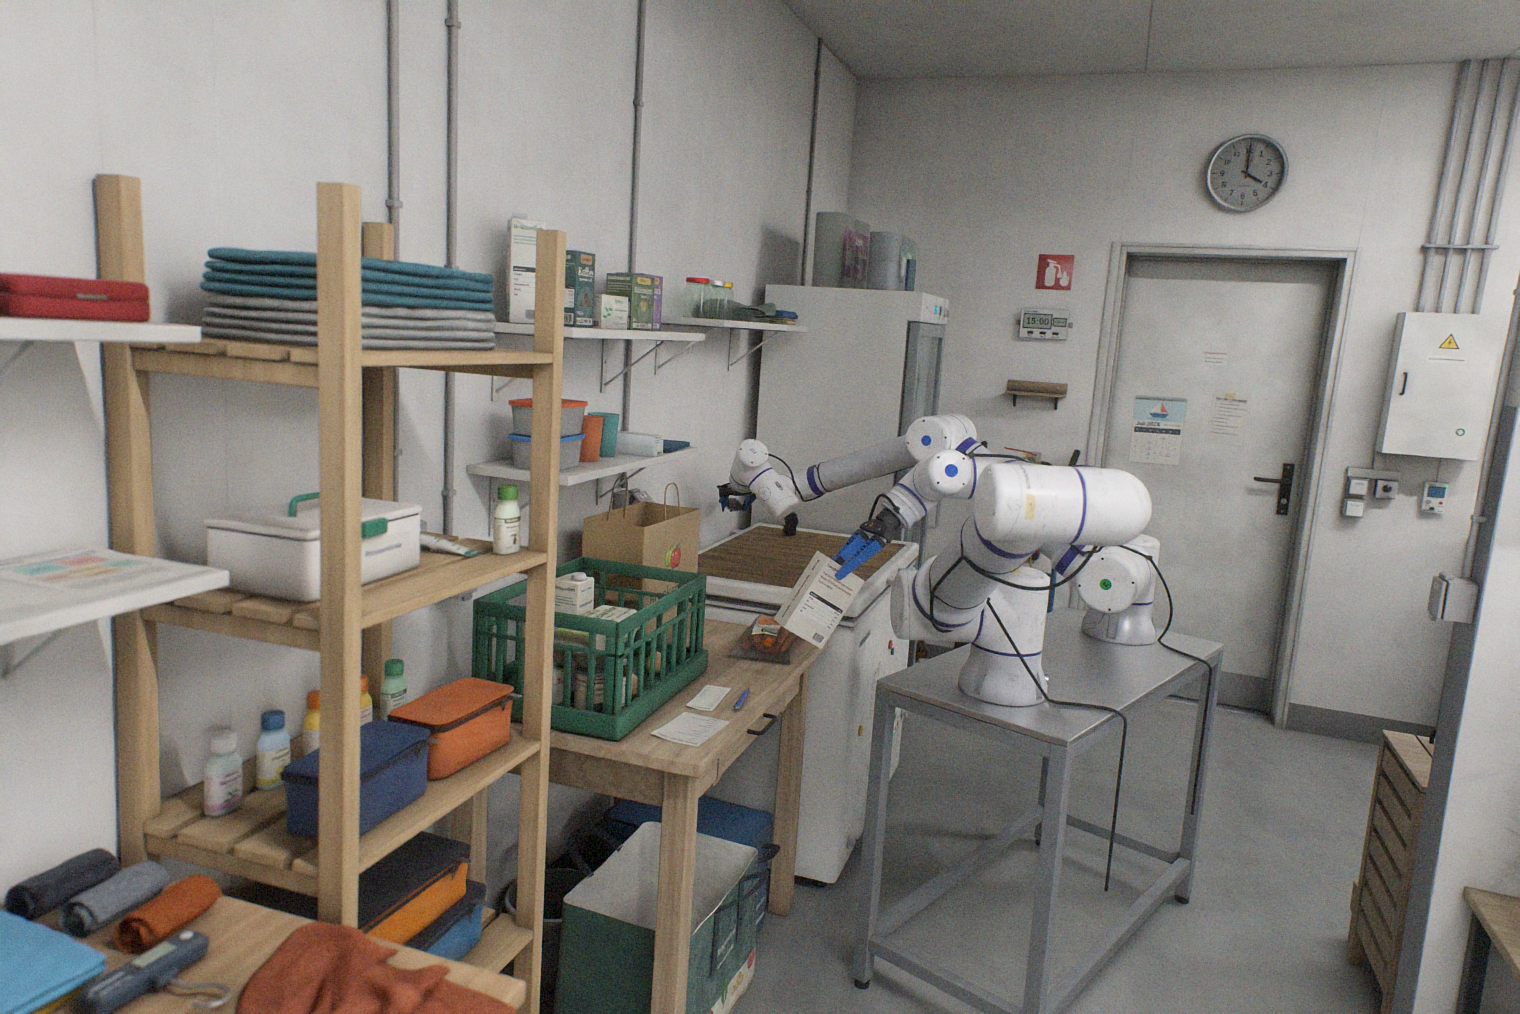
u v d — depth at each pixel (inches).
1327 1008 101.84
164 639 60.22
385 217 73.52
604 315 91.04
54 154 51.33
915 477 93.50
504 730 69.98
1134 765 156.61
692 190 122.96
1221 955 109.12
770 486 125.81
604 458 95.00
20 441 51.25
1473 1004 84.90
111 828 58.55
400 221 75.04
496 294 87.27
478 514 88.39
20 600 44.59
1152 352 182.05
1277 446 177.65
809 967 101.86
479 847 85.90
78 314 46.54
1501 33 142.98
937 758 153.99
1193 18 142.00
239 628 54.21
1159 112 170.45
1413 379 159.45
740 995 95.37
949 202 183.08
